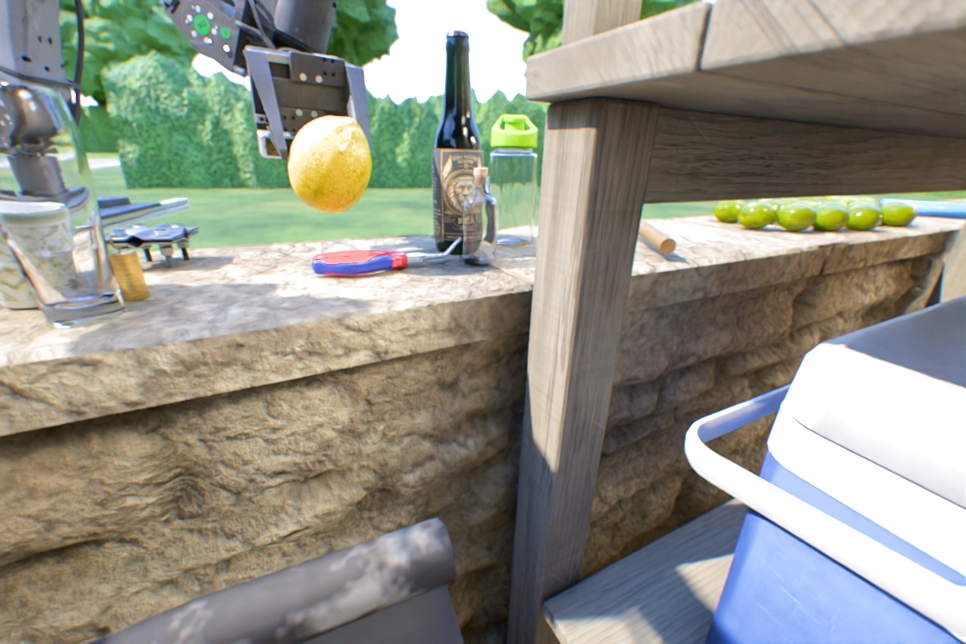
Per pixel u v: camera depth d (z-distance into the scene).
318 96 0.429
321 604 0.223
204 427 0.320
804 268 0.621
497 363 0.433
